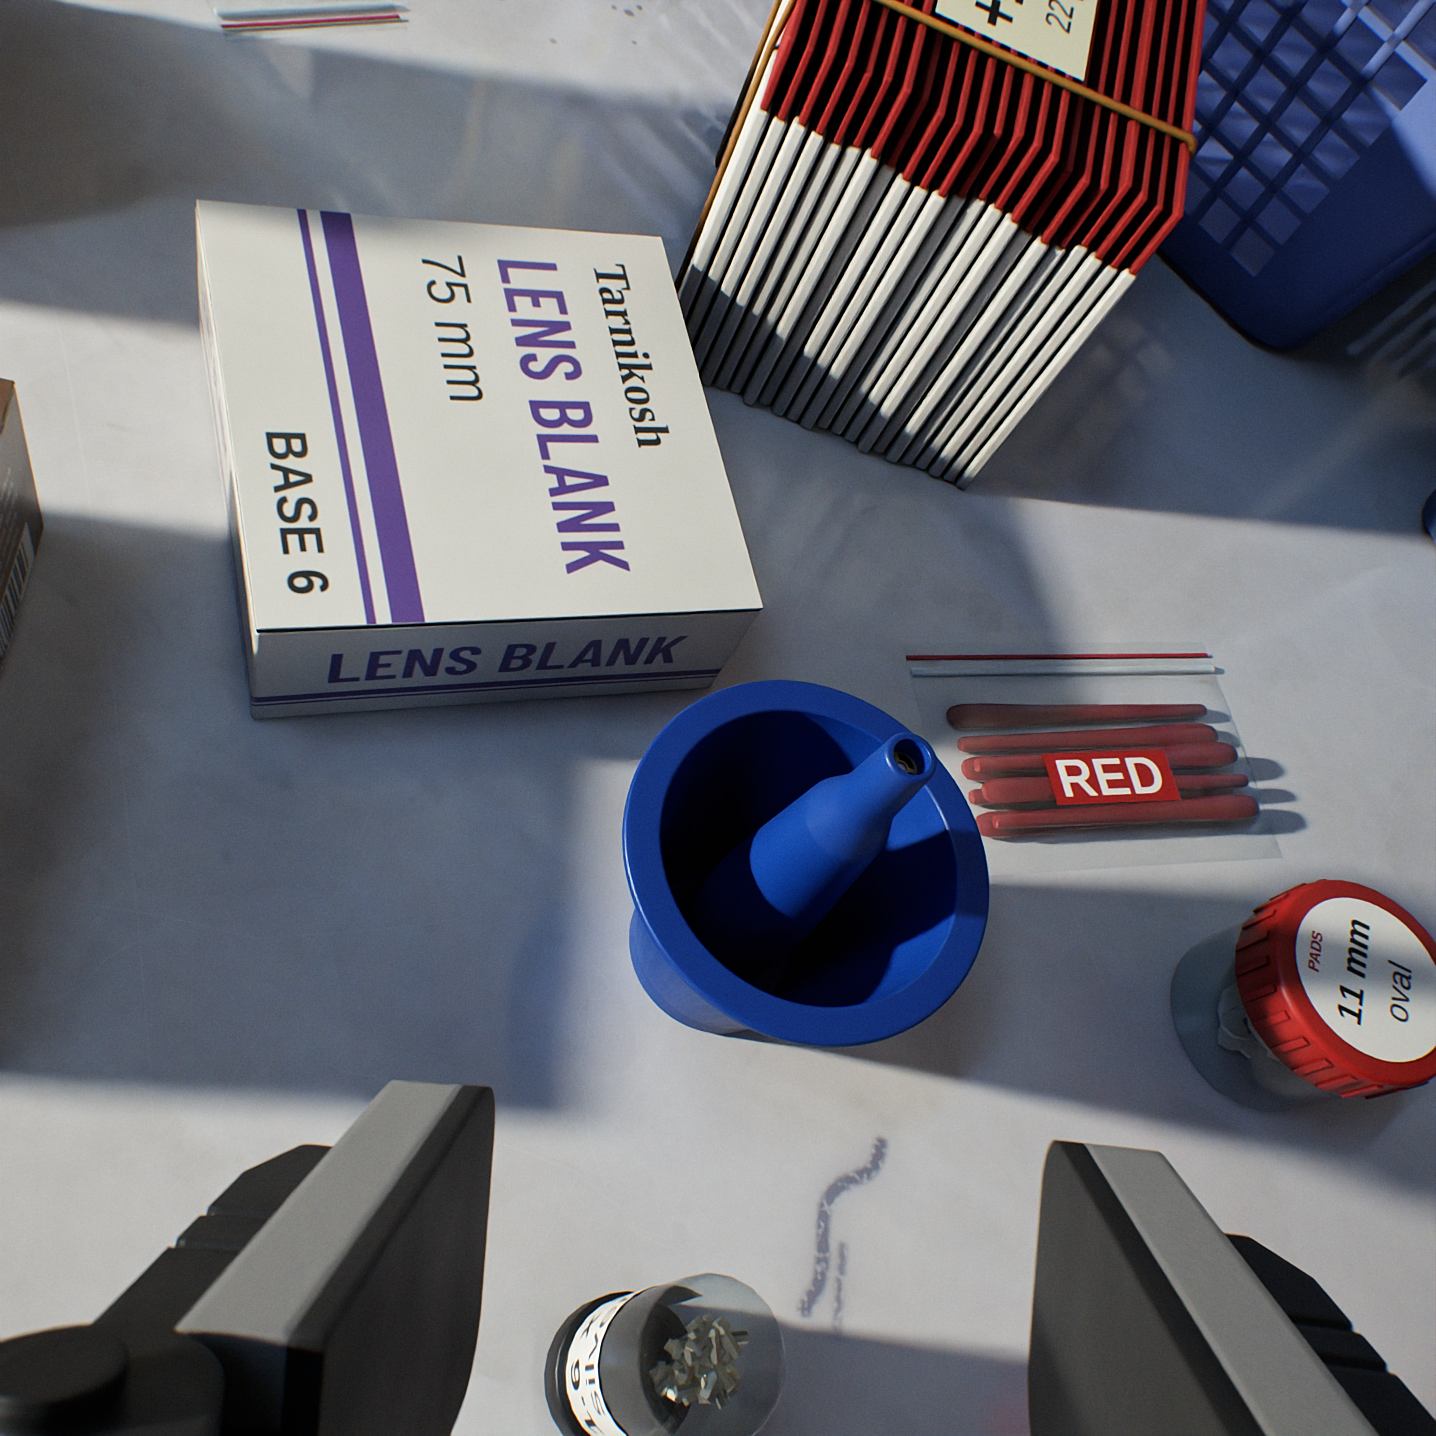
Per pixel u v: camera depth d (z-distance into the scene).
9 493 0.221
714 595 0.247
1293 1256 0.262
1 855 0.223
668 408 0.263
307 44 0.319
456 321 0.256
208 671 0.247
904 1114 0.250
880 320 0.287
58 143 0.286
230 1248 0.079
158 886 0.228
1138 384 0.357
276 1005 0.225
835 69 0.257
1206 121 0.349
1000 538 0.320
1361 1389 0.073
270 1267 0.068
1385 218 0.330
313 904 0.234
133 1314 0.071
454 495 0.239
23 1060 0.212
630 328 0.269
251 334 0.241
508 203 0.318
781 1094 0.245
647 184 0.334
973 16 0.255
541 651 0.246
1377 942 0.256
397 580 0.229
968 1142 0.252
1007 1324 0.240
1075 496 0.333
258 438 0.232
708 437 0.263
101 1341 0.056
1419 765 0.328
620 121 0.340
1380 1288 0.265
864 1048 0.254
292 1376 0.062
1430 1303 0.267
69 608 0.244
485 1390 0.211
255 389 0.236
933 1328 0.235
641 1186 0.231
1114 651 0.315
